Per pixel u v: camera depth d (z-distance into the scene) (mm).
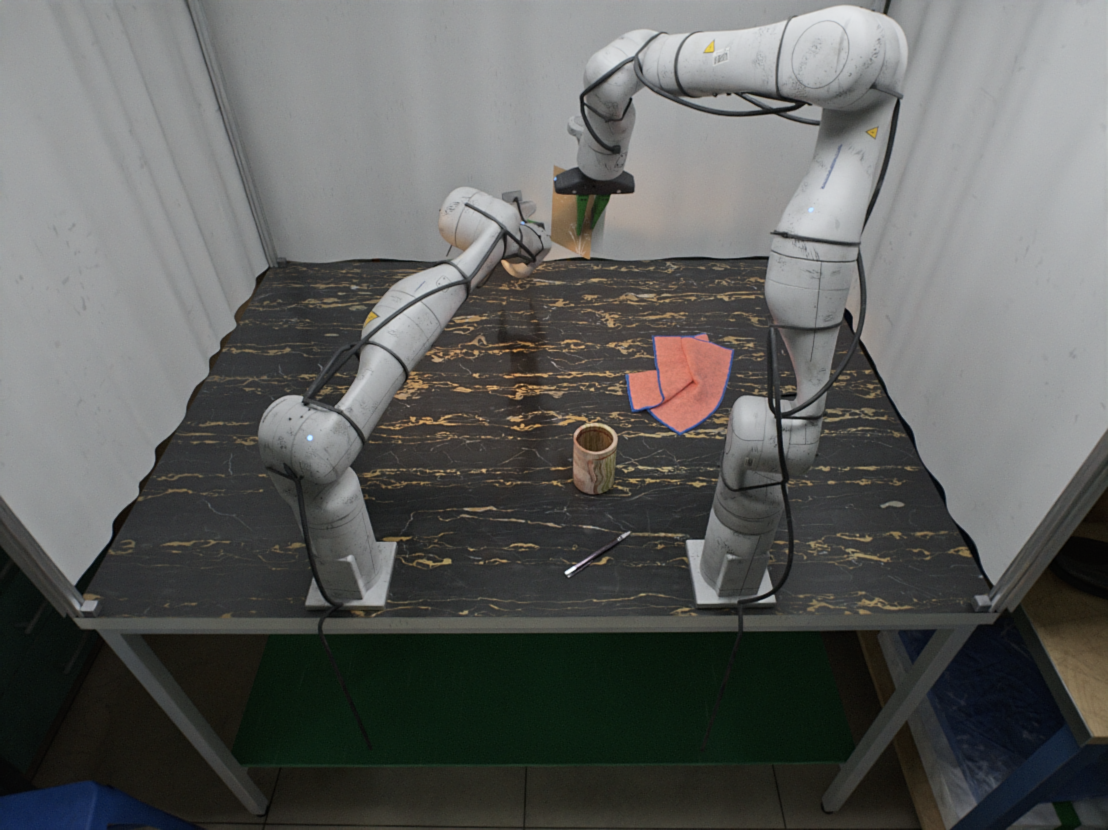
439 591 1060
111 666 1900
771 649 1683
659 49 834
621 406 1369
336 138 1586
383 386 895
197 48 1418
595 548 1118
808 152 1602
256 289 1759
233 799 1650
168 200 1326
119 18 1157
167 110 1325
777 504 909
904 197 1320
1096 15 848
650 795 1654
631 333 1547
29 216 975
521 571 1086
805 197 758
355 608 1032
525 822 1612
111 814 1264
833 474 1233
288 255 1781
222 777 1459
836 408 1361
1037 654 1052
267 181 1650
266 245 1726
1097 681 997
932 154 1224
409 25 1425
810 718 1558
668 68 826
